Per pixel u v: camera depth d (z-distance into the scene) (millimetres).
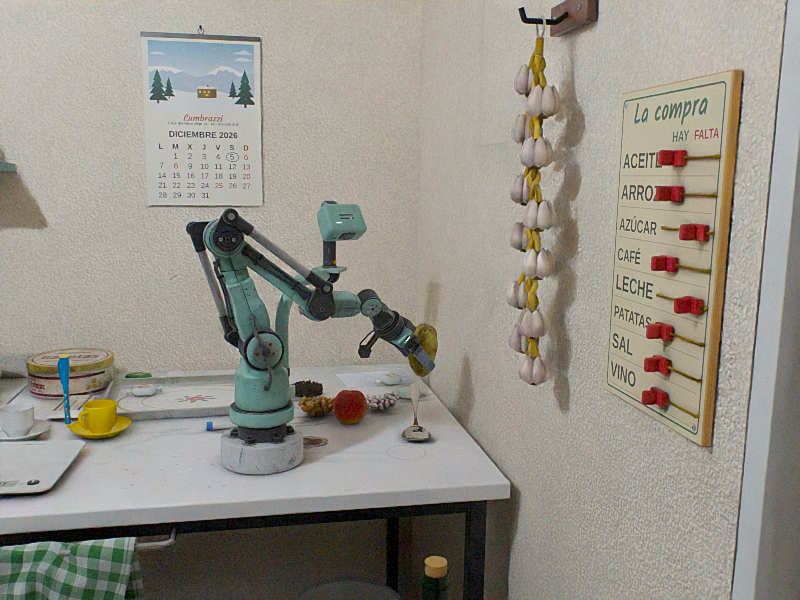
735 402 702
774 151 644
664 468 825
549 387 1138
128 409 1594
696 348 740
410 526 2137
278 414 1272
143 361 1921
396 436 1459
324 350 2007
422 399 1705
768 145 651
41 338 1865
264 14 1842
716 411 731
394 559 2073
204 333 1939
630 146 861
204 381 1800
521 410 1258
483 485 1238
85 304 1872
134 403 1636
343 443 1417
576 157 1031
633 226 857
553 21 1005
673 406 783
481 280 1462
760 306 665
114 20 1781
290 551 2081
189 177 1861
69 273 1853
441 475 1271
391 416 1581
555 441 1120
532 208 1005
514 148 1269
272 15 1845
